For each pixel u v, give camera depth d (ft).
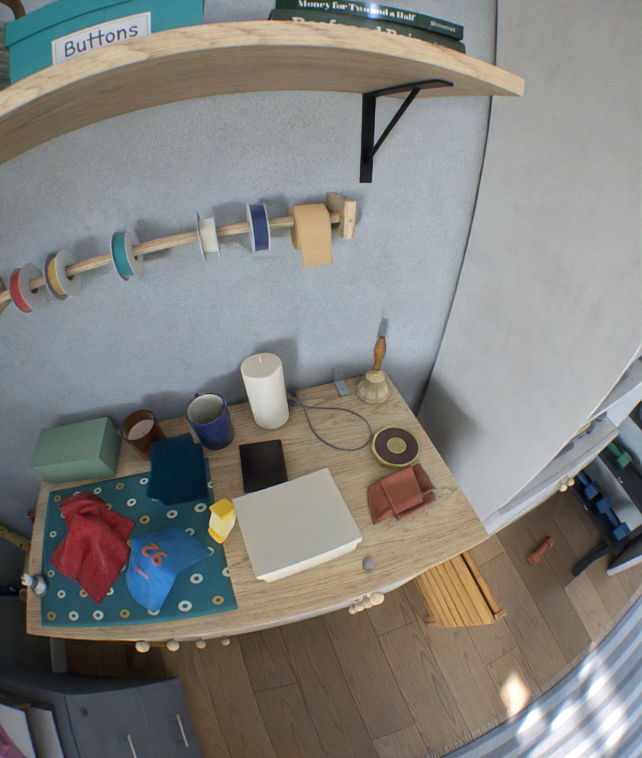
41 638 1.997
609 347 1.066
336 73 0.729
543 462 1.596
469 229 1.852
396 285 2.010
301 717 2.192
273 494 1.414
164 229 1.302
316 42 0.451
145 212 1.207
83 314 1.408
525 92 0.950
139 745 1.006
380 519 1.565
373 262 1.833
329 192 1.437
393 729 2.018
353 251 1.740
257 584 1.304
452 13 0.785
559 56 0.648
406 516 1.552
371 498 1.661
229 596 1.244
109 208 1.118
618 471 2.850
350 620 3.223
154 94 0.688
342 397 2.267
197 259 1.474
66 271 1.050
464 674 2.493
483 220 1.654
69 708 0.778
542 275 1.364
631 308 0.909
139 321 1.581
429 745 1.763
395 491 1.616
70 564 1.189
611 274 0.966
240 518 1.314
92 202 1.060
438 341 2.552
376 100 1.144
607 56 0.444
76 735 0.613
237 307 1.754
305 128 1.177
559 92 0.782
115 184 1.055
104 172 0.994
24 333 1.296
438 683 2.454
